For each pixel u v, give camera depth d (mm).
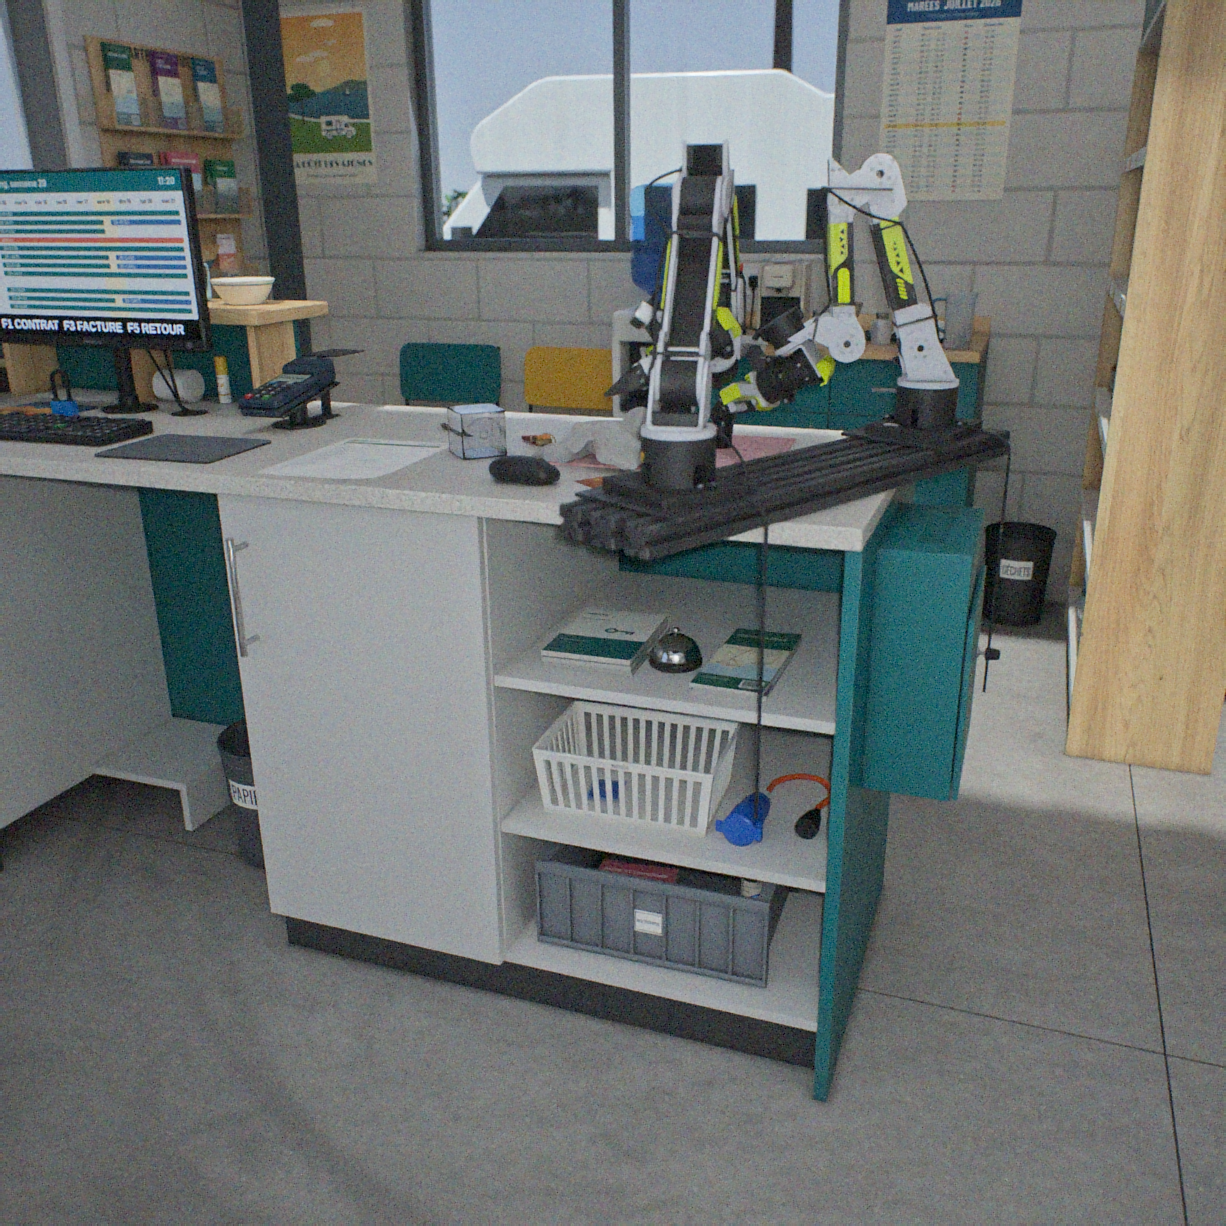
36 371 2566
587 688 1722
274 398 2037
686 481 1389
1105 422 2897
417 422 2183
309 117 4325
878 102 3639
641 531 1312
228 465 1829
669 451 1378
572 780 1845
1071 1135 1689
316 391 2140
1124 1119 1718
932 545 1618
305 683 1879
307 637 1847
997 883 2317
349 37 4171
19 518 2337
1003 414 3808
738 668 1744
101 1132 1709
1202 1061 1833
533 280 4226
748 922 1807
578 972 1900
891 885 2313
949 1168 1633
